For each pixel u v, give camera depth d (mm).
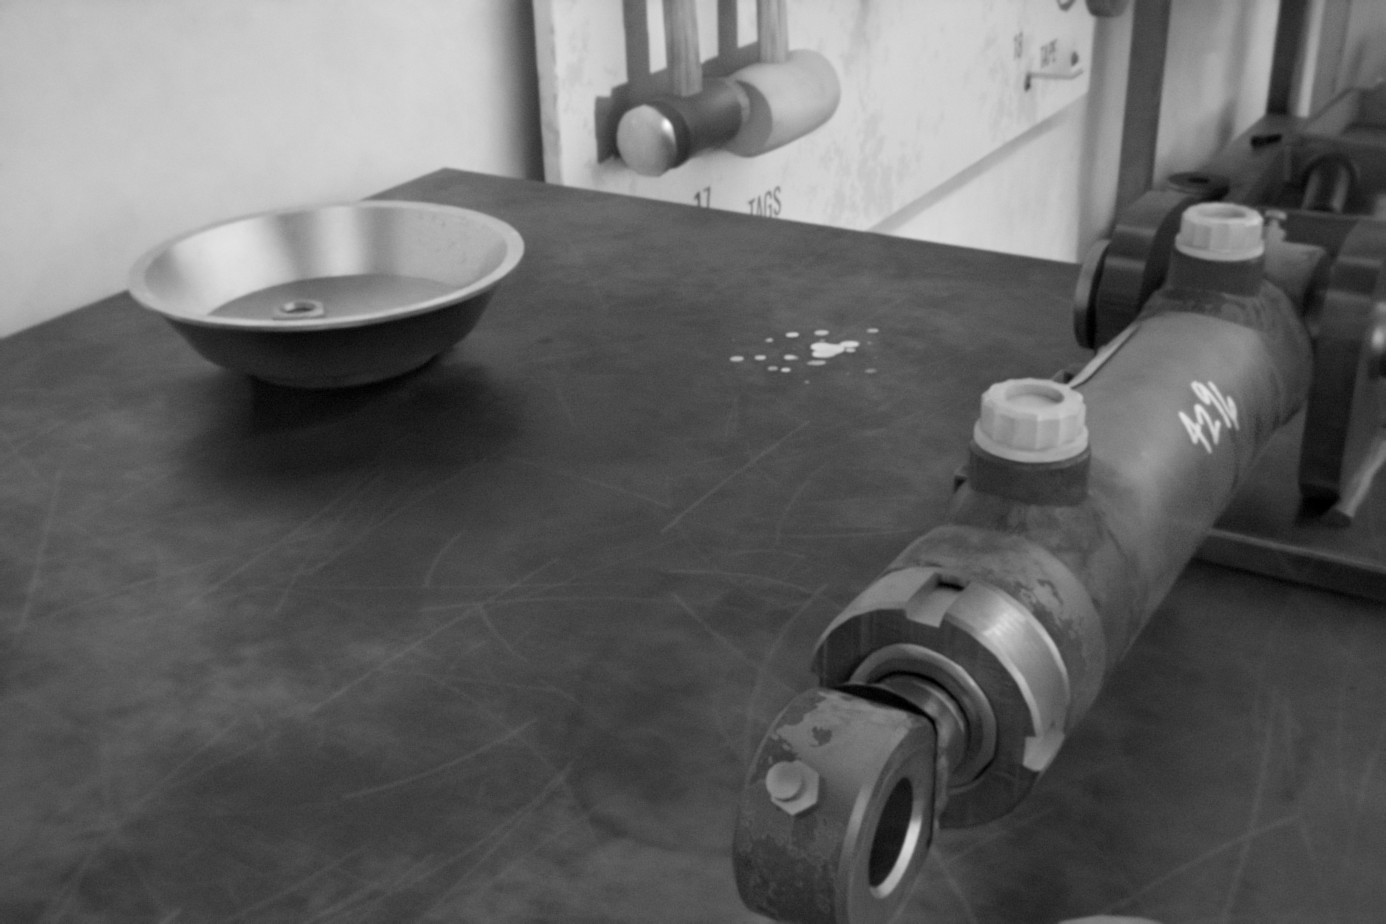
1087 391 404
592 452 574
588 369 642
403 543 517
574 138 1036
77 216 767
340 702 438
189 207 823
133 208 794
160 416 609
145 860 381
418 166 966
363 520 531
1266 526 490
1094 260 517
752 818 280
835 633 323
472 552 511
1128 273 492
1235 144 2442
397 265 701
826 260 753
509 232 667
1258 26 2666
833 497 540
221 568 504
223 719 432
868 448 573
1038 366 636
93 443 588
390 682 446
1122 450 374
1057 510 338
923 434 582
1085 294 516
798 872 277
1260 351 442
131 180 789
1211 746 413
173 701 440
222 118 830
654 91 1104
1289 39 2547
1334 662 446
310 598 487
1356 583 474
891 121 1440
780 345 660
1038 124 1867
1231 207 454
